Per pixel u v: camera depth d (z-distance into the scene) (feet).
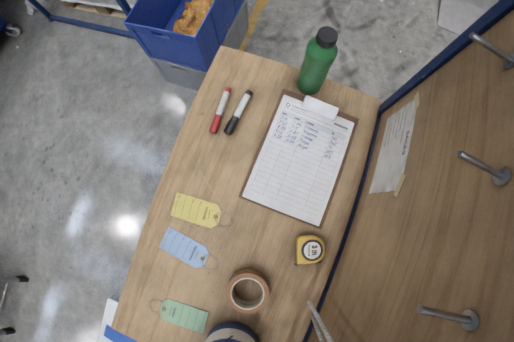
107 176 5.095
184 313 1.930
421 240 1.059
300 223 2.070
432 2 5.919
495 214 0.700
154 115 5.320
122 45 5.644
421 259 1.005
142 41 3.861
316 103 2.193
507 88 0.789
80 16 5.840
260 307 1.808
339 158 2.146
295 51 5.576
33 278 4.686
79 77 5.509
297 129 2.187
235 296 1.924
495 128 0.808
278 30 5.676
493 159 0.780
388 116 2.028
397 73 5.506
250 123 2.210
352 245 1.861
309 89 2.139
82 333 4.504
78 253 4.806
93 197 5.016
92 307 4.611
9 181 5.065
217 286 1.981
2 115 5.362
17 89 5.484
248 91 2.195
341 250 2.093
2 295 4.596
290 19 5.735
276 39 5.631
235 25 4.736
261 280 1.845
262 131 2.198
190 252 2.024
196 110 2.232
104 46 5.650
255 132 2.197
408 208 1.276
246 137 2.190
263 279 1.865
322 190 2.101
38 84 5.497
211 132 2.155
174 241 2.038
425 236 1.040
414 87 1.656
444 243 0.899
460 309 0.693
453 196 0.944
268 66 2.304
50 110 5.368
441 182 1.059
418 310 0.627
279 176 2.121
